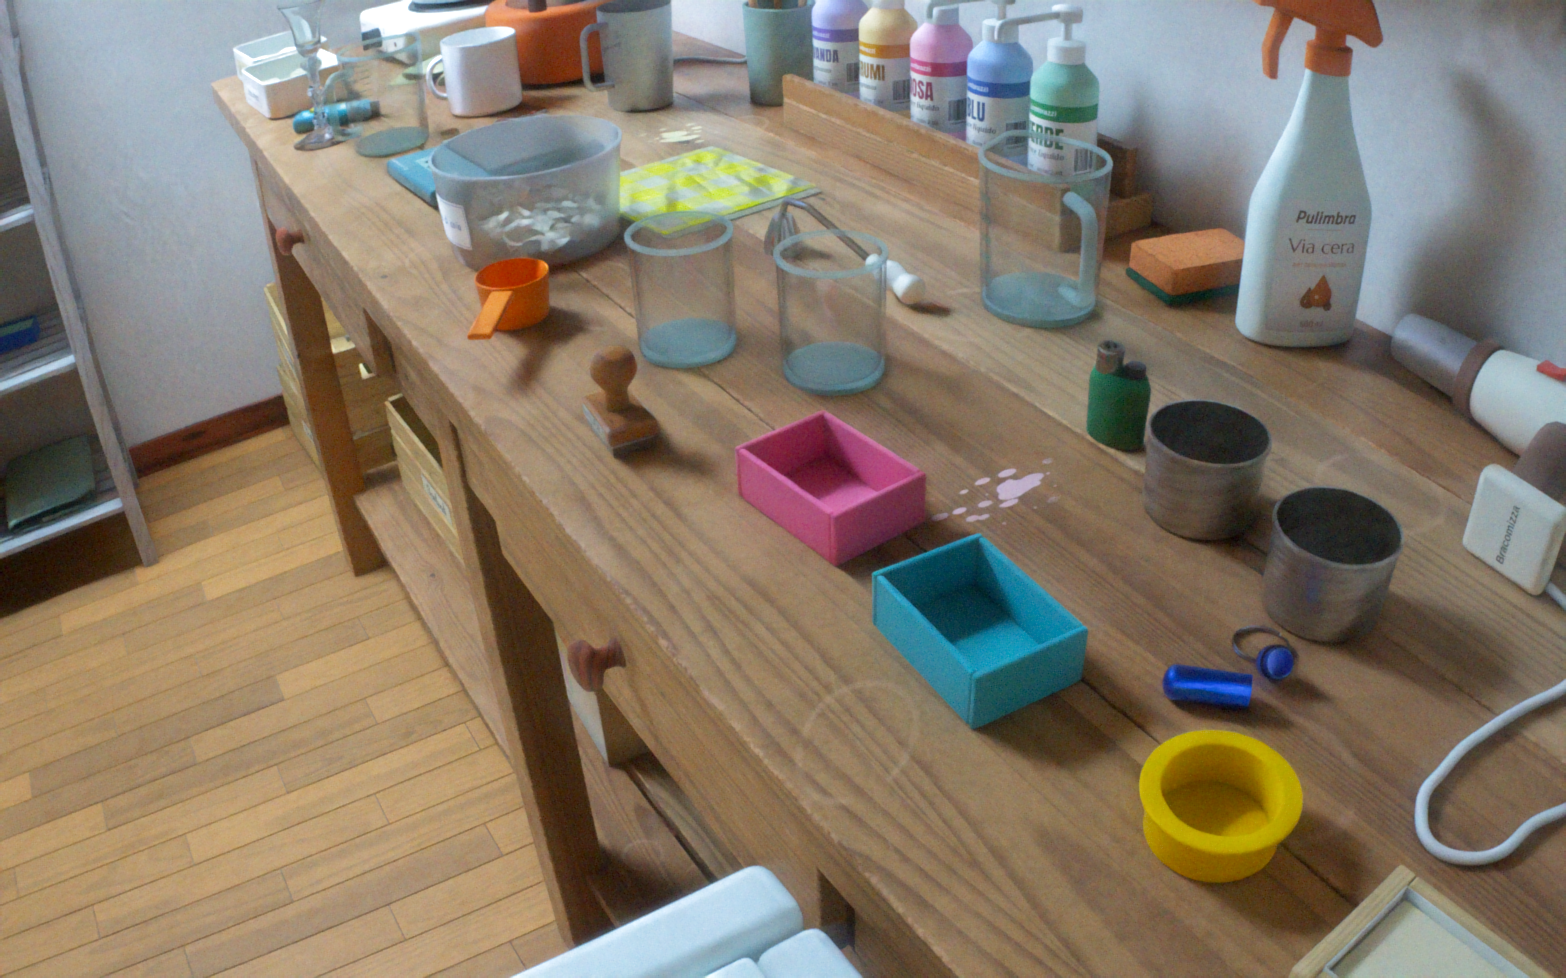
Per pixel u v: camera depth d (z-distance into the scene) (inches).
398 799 67.39
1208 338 34.07
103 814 65.81
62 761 69.33
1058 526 27.10
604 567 26.54
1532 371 27.53
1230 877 18.83
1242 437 27.25
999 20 39.47
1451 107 29.60
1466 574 24.97
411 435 74.41
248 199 91.58
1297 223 31.36
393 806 66.95
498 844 64.69
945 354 33.63
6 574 85.85
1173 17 37.13
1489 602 24.15
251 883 62.08
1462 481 27.89
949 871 19.61
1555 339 29.20
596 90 51.94
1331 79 29.69
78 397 90.50
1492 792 19.86
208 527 90.05
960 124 43.46
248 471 96.39
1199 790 20.45
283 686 75.23
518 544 35.45
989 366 33.02
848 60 47.22
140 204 86.60
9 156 78.60
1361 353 33.26
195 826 65.34
